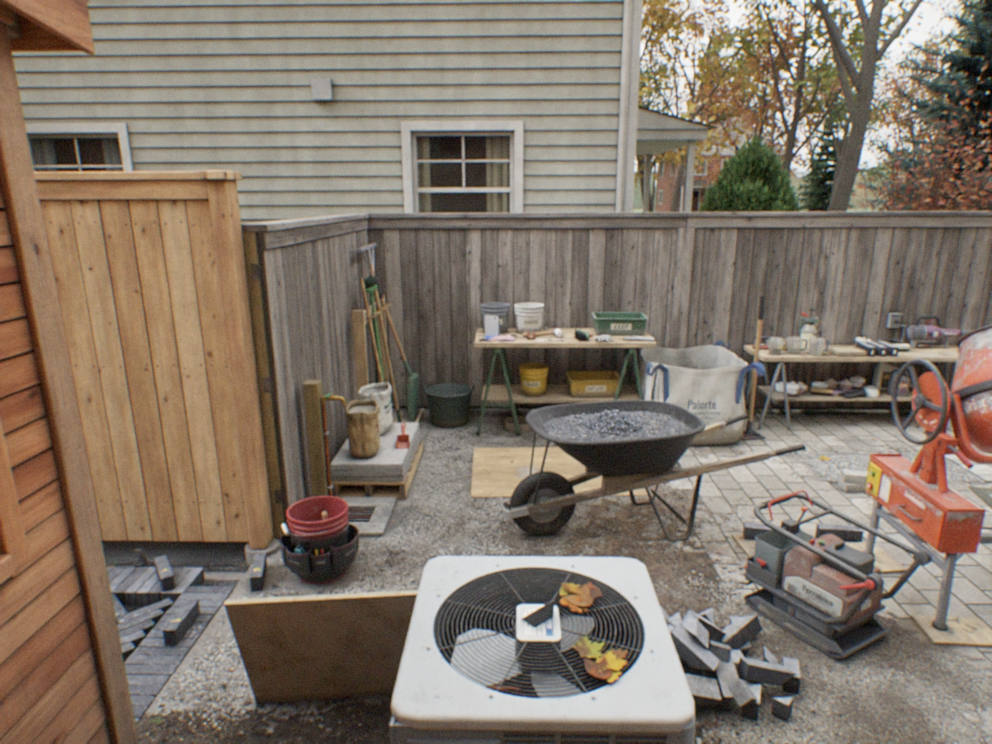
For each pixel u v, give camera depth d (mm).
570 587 2092
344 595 2323
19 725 1545
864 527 3029
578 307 5923
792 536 2925
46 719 1635
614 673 1719
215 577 3627
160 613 3180
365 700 2637
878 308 5872
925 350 5726
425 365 6093
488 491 4497
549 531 3891
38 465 1605
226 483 3647
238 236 3323
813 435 5551
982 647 2930
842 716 2542
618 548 3764
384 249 5819
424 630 1900
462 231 5764
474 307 5942
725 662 2623
